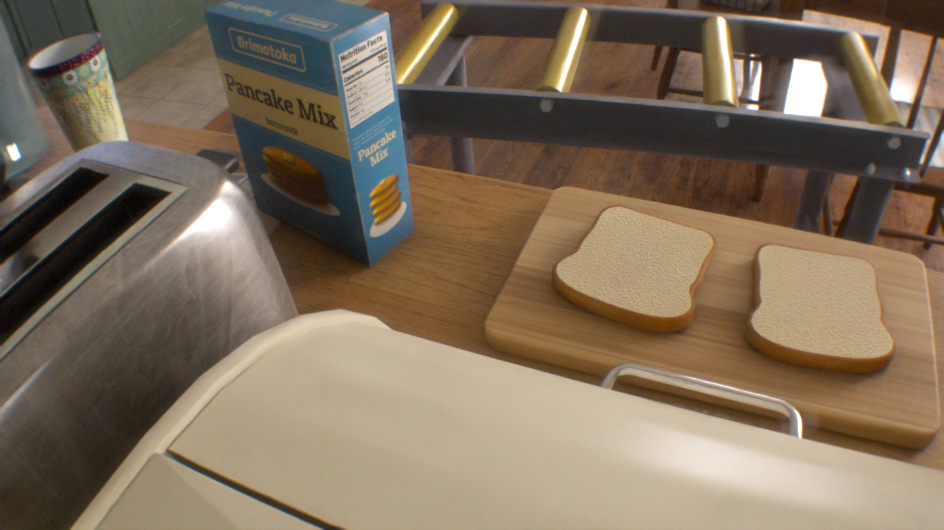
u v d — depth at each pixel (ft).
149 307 1.024
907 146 3.338
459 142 5.573
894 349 1.417
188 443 0.802
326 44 1.474
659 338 1.567
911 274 1.644
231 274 1.182
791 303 1.553
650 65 9.174
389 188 1.843
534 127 3.924
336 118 1.607
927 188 4.449
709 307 1.625
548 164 7.525
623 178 7.233
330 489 0.747
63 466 0.912
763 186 6.625
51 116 2.905
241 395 0.867
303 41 1.514
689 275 1.652
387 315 1.774
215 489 0.737
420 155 7.856
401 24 10.879
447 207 2.096
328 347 0.999
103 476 0.986
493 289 1.816
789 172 7.126
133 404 1.022
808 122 3.362
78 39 2.303
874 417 1.340
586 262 1.716
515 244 1.944
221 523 0.705
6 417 0.824
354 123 1.630
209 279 1.131
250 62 1.686
